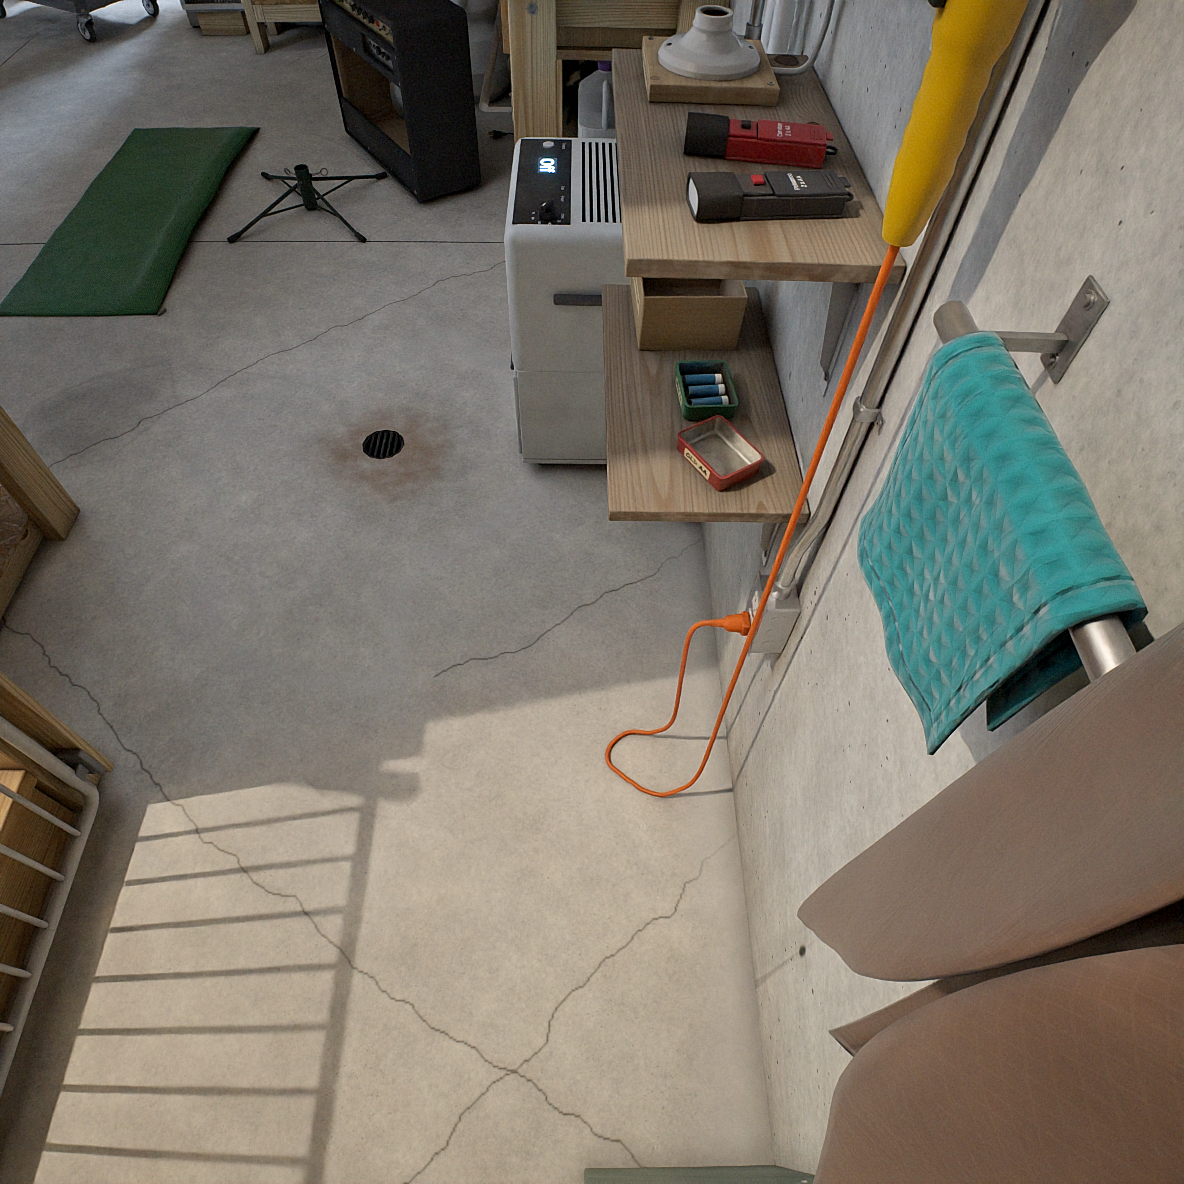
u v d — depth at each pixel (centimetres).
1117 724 20.8
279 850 123.8
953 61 40.1
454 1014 110.6
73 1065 105.0
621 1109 104.1
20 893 112.3
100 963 113.0
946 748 56.5
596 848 125.3
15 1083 103.4
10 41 323.6
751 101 80.2
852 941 27.9
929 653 40.9
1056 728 25.0
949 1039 17.3
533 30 139.1
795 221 66.7
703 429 95.0
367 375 192.8
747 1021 110.8
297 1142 100.8
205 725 136.3
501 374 194.0
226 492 168.9
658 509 89.0
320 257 223.6
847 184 66.0
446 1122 102.7
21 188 246.6
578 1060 107.5
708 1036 109.6
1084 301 40.0
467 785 131.0
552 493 170.6
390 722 137.6
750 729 119.0
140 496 167.7
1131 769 18.4
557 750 135.2
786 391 100.2
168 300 210.3
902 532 43.9
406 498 168.9
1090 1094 13.9
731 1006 112.0
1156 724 18.8
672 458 93.9
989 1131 17.1
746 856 120.5
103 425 180.7
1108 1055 13.3
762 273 63.8
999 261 49.4
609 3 138.7
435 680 142.7
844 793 77.7
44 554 157.8
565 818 128.1
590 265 131.7
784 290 101.1
